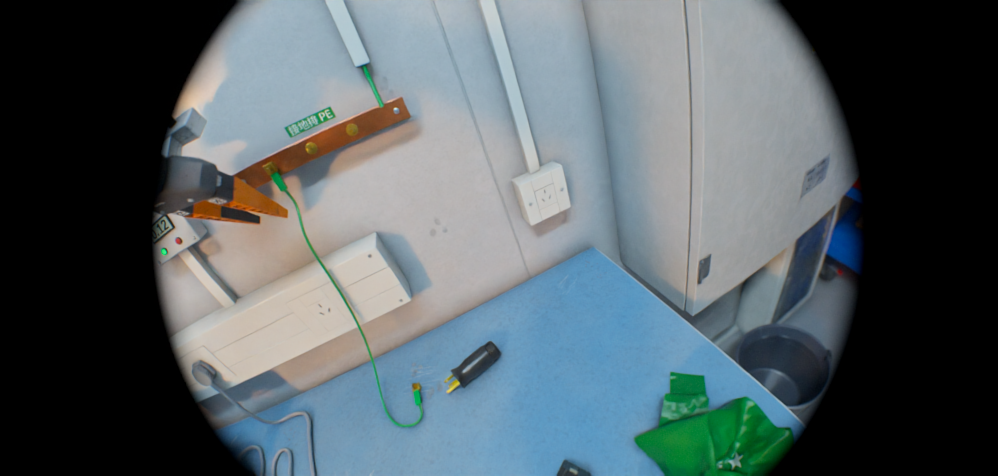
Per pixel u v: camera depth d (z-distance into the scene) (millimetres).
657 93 414
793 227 593
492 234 587
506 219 584
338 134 398
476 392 478
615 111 518
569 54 490
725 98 364
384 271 480
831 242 1124
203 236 402
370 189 471
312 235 467
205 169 262
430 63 425
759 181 468
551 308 573
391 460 420
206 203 327
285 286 442
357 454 439
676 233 513
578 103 534
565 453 370
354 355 592
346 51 380
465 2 405
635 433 364
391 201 491
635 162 532
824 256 1051
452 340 581
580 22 472
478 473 378
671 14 330
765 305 1016
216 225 405
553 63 487
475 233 572
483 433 421
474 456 398
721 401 358
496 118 494
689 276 532
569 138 557
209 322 426
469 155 504
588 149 582
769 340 959
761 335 954
